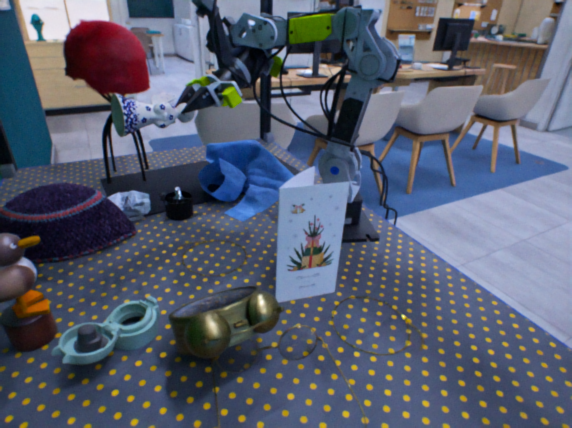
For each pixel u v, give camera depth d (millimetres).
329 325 526
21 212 578
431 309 561
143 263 638
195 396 423
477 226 2444
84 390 425
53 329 486
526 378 457
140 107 601
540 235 2367
